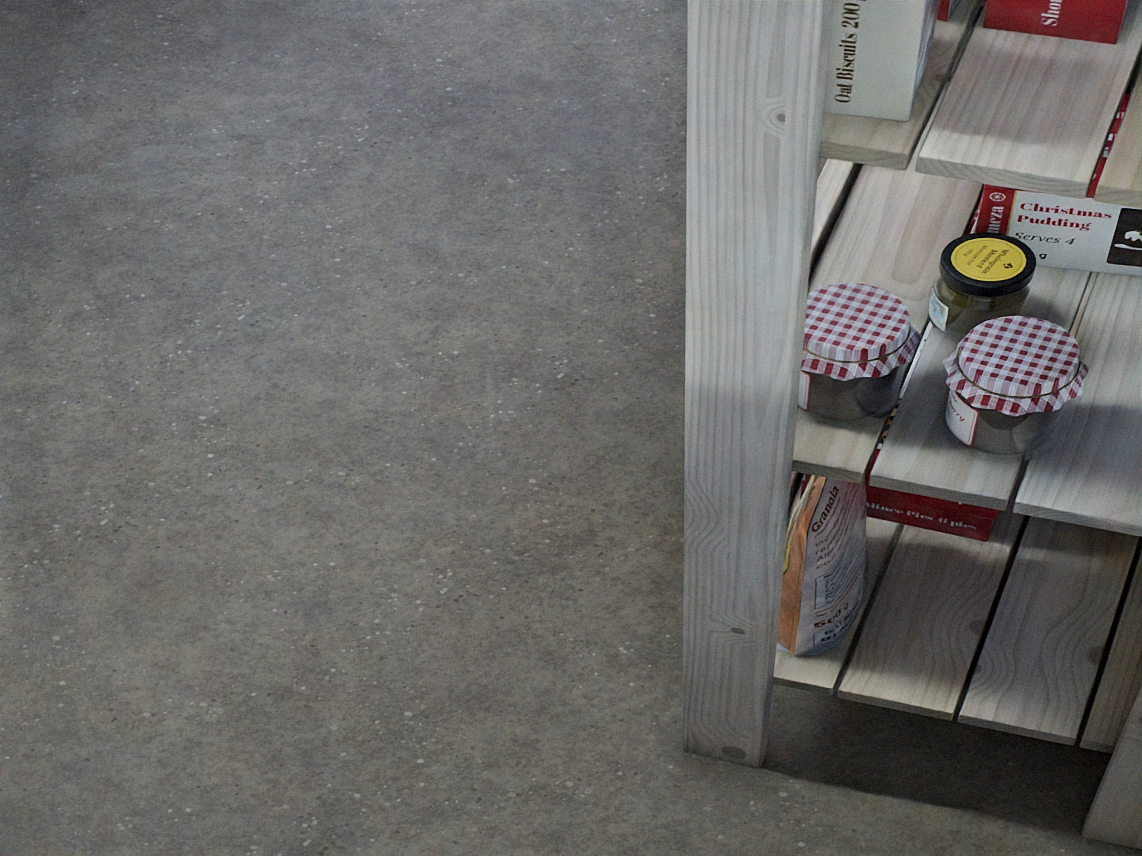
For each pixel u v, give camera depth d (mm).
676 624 2099
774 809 1972
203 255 2418
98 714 2054
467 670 2073
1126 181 1245
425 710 2047
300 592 2134
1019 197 1620
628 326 2336
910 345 1533
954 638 1898
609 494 2198
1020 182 1258
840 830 1957
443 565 2149
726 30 1183
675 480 2206
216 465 2234
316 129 2537
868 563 1939
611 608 2112
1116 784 1839
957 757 2000
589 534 2168
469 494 2202
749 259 1351
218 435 2259
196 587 2141
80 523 2193
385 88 2577
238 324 2353
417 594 2129
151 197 2476
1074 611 1912
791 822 1964
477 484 2210
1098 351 1631
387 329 2343
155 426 2269
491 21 2646
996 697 1860
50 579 2152
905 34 1218
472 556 2155
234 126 2544
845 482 1764
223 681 2073
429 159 2502
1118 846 1940
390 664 2080
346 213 2452
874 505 1961
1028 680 1870
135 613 2124
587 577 2136
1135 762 1796
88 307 2375
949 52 1316
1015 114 1281
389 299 2370
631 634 2093
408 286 2381
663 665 2070
